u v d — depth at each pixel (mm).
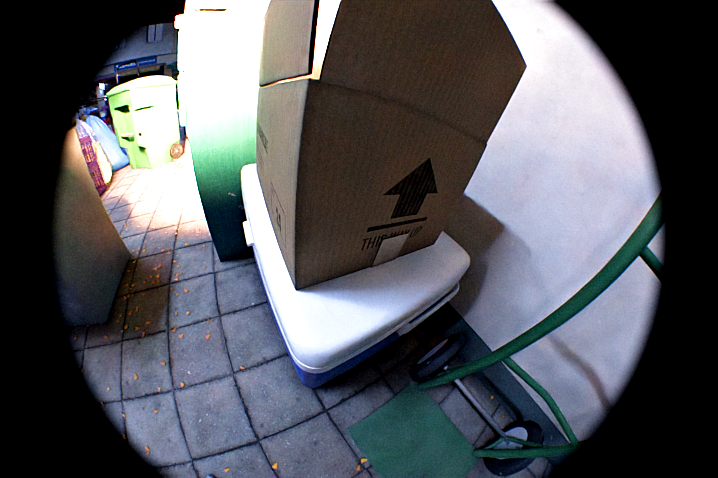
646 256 65
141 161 1014
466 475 243
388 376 493
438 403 435
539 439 192
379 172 157
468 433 352
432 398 442
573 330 258
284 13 87
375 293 232
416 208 226
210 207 512
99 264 299
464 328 549
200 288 547
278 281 212
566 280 280
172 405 249
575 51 126
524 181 337
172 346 366
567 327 273
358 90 100
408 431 359
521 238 370
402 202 203
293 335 171
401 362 536
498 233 421
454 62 105
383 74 97
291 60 97
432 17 71
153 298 440
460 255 341
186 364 350
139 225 635
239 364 415
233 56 284
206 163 425
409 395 446
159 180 976
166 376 297
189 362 358
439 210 263
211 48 240
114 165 881
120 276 407
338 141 119
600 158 176
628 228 148
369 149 136
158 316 408
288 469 239
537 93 242
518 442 216
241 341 468
